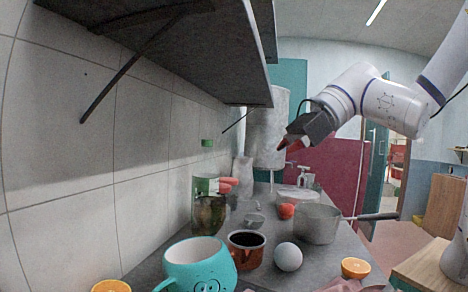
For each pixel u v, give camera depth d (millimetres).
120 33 278
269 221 747
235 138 1299
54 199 227
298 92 2009
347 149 1333
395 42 2337
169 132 533
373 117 407
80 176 274
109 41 294
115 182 353
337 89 436
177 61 425
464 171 1855
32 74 176
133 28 267
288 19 2408
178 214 616
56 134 227
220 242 346
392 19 1830
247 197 978
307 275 422
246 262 435
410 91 329
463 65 285
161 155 505
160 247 511
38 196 202
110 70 310
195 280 273
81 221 275
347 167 1341
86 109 275
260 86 618
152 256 463
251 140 1165
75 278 249
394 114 350
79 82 253
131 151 393
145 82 411
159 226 511
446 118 2311
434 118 2457
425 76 377
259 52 362
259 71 472
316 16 2225
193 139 687
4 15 107
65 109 237
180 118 585
